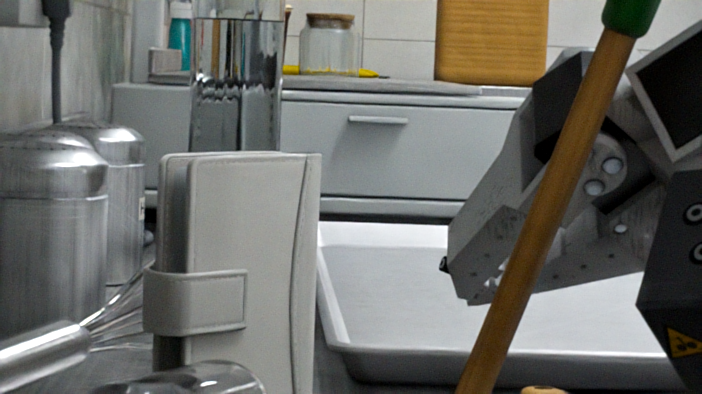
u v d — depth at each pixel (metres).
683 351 0.448
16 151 0.823
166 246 0.647
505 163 0.545
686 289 0.435
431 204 1.497
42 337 0.724
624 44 0.473
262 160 0.661
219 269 0.648
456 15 3.358
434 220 1.649
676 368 0.455
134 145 1.093
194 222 0.636
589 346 0.913
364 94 1.489
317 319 0.984
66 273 0.826
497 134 1.494
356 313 1.000
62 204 0.822
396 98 1.489
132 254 1.099
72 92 1.884
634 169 0.520
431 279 1.174
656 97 0.494
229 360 0.656
